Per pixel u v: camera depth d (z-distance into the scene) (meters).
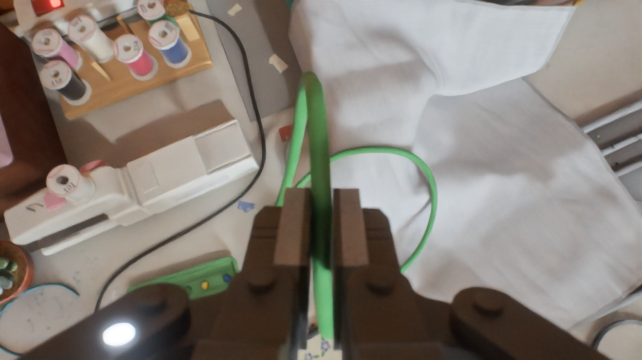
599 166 0.469
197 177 0.462
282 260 0.106
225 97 0.520
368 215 0.130
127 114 0.523
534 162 0.469
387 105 0.412
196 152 0.467
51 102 0.531
